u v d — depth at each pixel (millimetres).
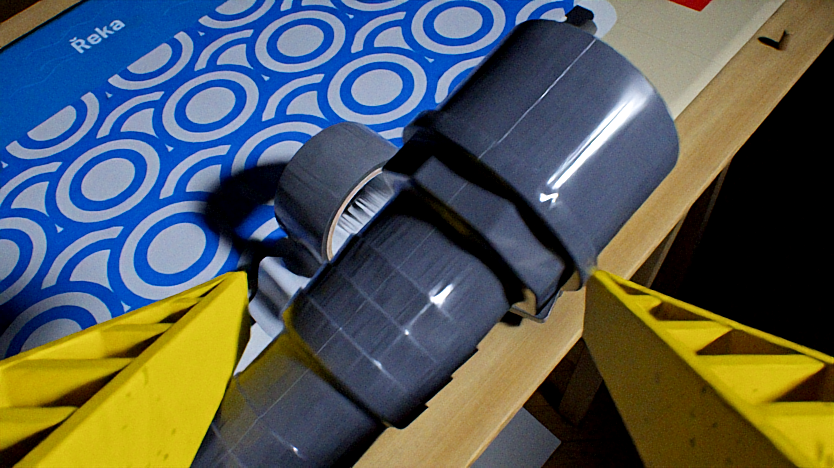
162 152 515
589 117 117
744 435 72
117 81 575
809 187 1205
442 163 119
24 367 87
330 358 113
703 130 464
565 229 115
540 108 117
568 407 984
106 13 638
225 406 118
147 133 530
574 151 116
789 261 1123
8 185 515
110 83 574
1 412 74
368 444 123
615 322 119
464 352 123
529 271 118
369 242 123
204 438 116
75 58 603
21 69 602
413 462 354
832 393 88
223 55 578
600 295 129
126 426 81
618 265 409
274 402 115
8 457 74
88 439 72
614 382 120
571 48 121
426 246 118
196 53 584
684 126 468
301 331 117
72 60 601
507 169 112
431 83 523
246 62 568
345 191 353
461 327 120
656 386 99
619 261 411
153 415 89
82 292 445
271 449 112
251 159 499
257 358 125
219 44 588
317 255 375
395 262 118
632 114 119
